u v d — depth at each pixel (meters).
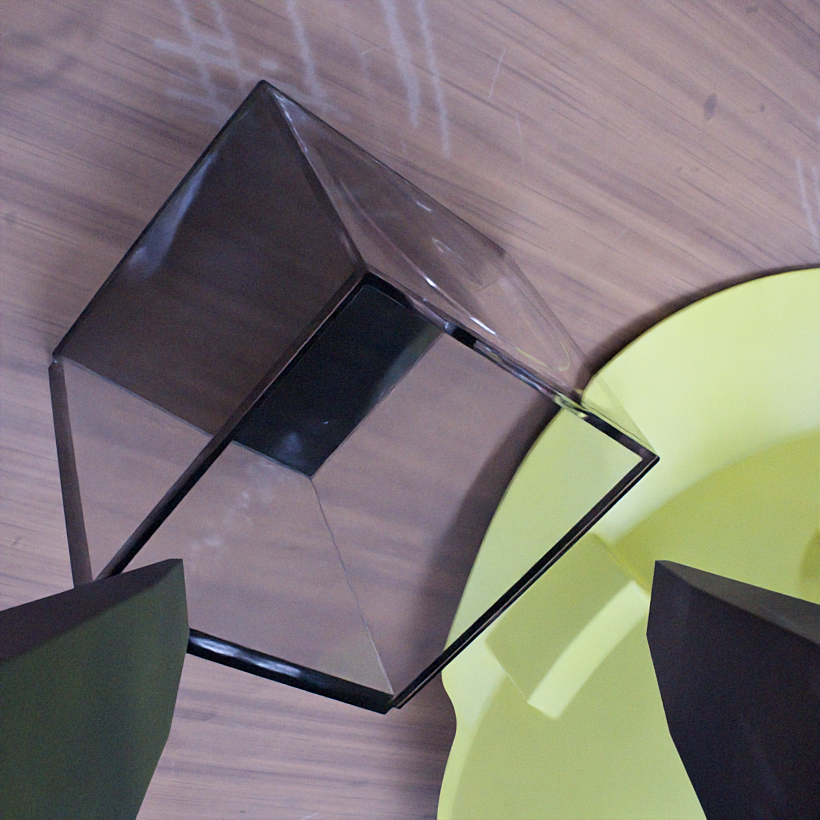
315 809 0.386
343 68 0.222
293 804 0.380
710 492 0.294
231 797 0.366
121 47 0.205
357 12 0.216
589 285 0.278
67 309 0.236
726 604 0.101
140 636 0.106
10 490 0.260
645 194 0.265
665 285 0.285
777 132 0.266
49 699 0.085
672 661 0.116
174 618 0.119
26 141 0.210
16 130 0.208
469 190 0.250
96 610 0.096
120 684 0.101
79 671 0.091
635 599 0.282
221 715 0.337
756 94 0.257
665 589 0.120
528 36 0.230
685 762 0.112
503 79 0.235
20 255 0.225
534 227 0.262
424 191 0.246
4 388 0.243
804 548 0.274
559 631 0.289
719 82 0.252
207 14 0.206
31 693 0.082
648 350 0.287
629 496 0.296
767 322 0.294
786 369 0.299
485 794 0.310
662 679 0.120
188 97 0.216
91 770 0.094
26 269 0.227
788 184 0.277
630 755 0.270
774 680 0.092
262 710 0.341
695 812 0.256
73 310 0.237
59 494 0.266
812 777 0.085
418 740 0.378
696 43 0.243
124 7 0.200
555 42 0.233
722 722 0.102
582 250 0.270
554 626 0.291
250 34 0.212
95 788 0.095
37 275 0.229
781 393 0.300
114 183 0.222
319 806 0.386
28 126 0.209
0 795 0.077
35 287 0.230
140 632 0.105
